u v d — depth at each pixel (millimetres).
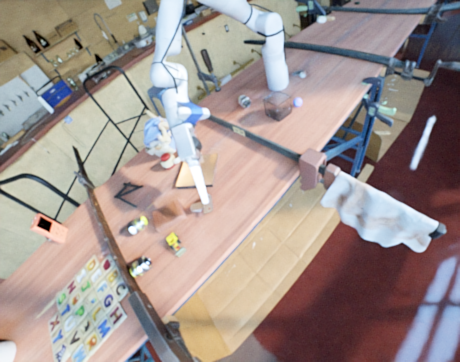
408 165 1584
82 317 513
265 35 714
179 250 563
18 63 2529
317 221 1563
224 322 1318
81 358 444
